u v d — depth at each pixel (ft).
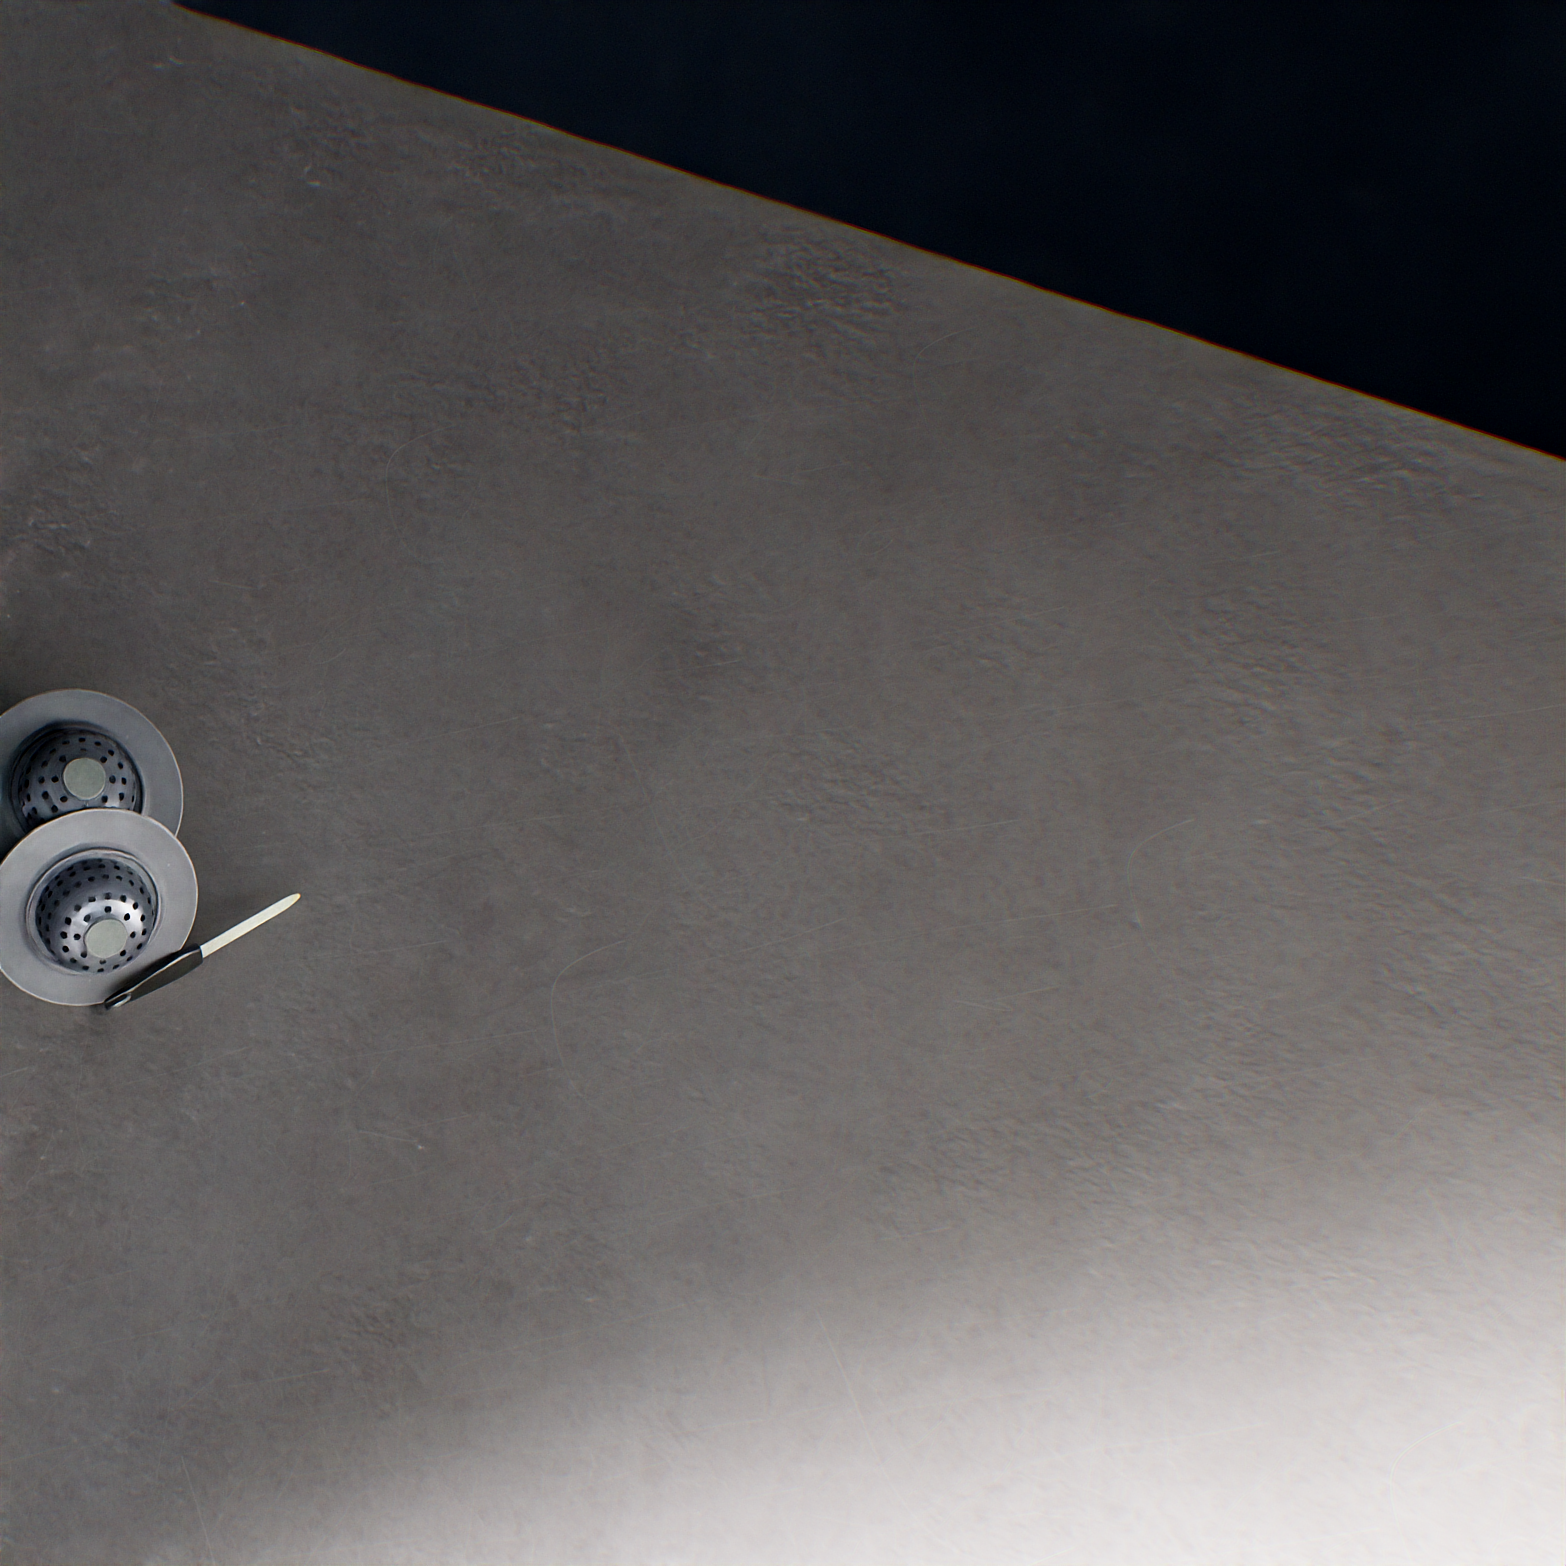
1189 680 3.691
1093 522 3.805
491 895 3.531
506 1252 3.313
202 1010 3.452
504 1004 3.461
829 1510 3.176
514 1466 3.195
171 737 3.630
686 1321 3.277
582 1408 3.227
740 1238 3.325
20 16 4.201
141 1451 3.197
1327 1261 3.321
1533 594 3.760
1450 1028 3.463
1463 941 3.519
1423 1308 3.296
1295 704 3.676
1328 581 3.765
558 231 4.025
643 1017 3.456
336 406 3.877
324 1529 3.159
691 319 3.955
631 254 4.007
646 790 3.603
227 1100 3.397
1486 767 3.636
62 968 3.338
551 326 3.946
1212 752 3.641
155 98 4.130
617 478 3.827
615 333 3.942
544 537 3.781
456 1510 3.170
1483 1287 3.309
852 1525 3.169
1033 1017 3.463
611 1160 3.368
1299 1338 3.277
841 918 3.522
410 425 3.864
